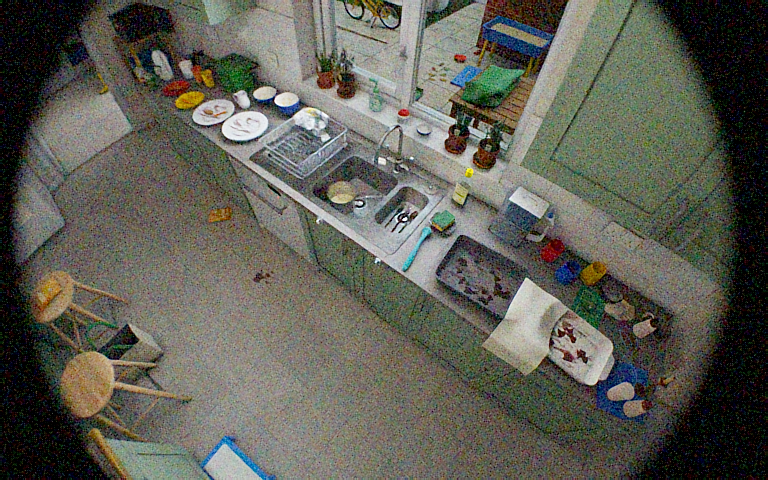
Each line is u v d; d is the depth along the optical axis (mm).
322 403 1857
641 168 745
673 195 720
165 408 1784
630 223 852
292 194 1594
